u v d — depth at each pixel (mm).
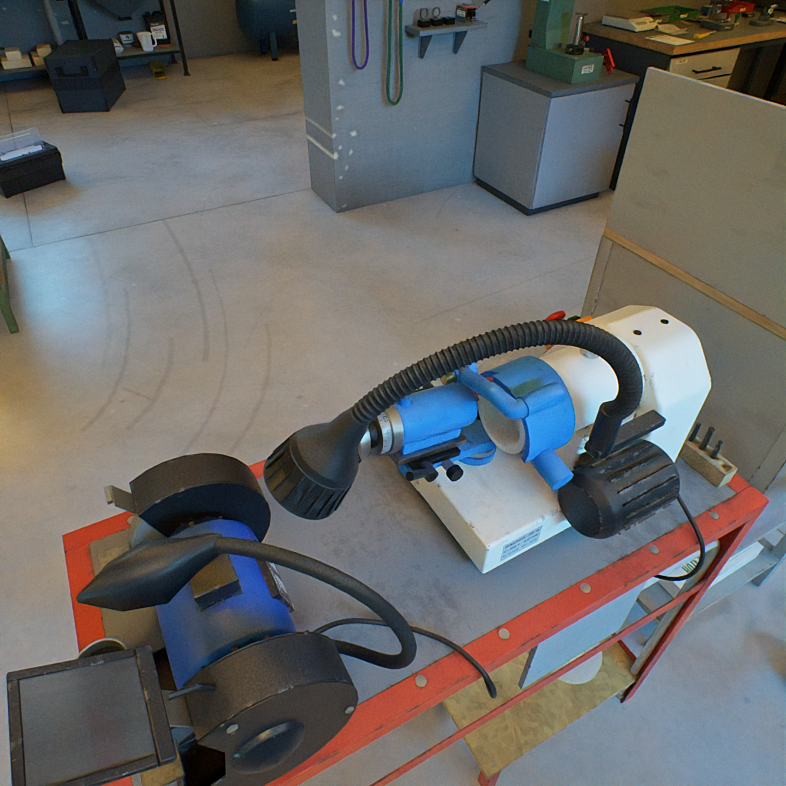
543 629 790
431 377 582
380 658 673
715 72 3362
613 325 845
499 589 835
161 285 2942
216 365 2470
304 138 4518
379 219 3484
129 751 683
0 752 1394
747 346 1033
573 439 829
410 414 727
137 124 4771
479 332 2640
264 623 597
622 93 3232
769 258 948
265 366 2465
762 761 1377
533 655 851
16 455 2096
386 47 3093
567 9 3132
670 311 1155
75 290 2909
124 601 496
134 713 714
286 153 4284
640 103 1066
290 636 560
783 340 972
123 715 712
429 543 891
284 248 3223
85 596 493
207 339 2606
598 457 760
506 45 3413
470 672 748
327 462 614
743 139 925
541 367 759
